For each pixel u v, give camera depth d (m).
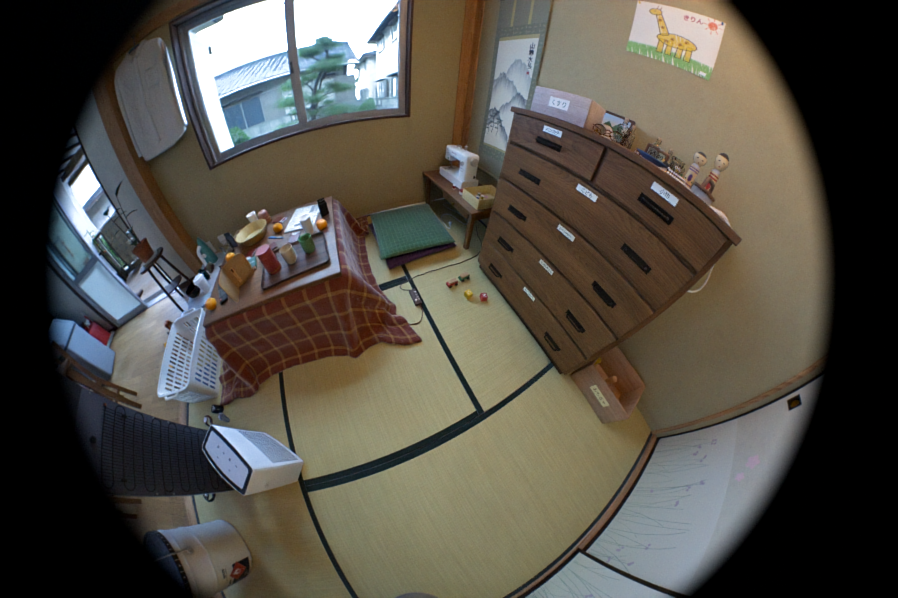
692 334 0.434
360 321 0.949
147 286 0.840
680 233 0.279
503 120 1.105
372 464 0.599
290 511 0.368
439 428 0.732
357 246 1.375
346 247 1.034
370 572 0.258
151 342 0.552
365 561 0.293
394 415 0.753
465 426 0.742
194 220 0.800
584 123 0.458
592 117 0.449
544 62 0.644
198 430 0.288
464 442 0.695
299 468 0.502
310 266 0.762
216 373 0.642
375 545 0.355
